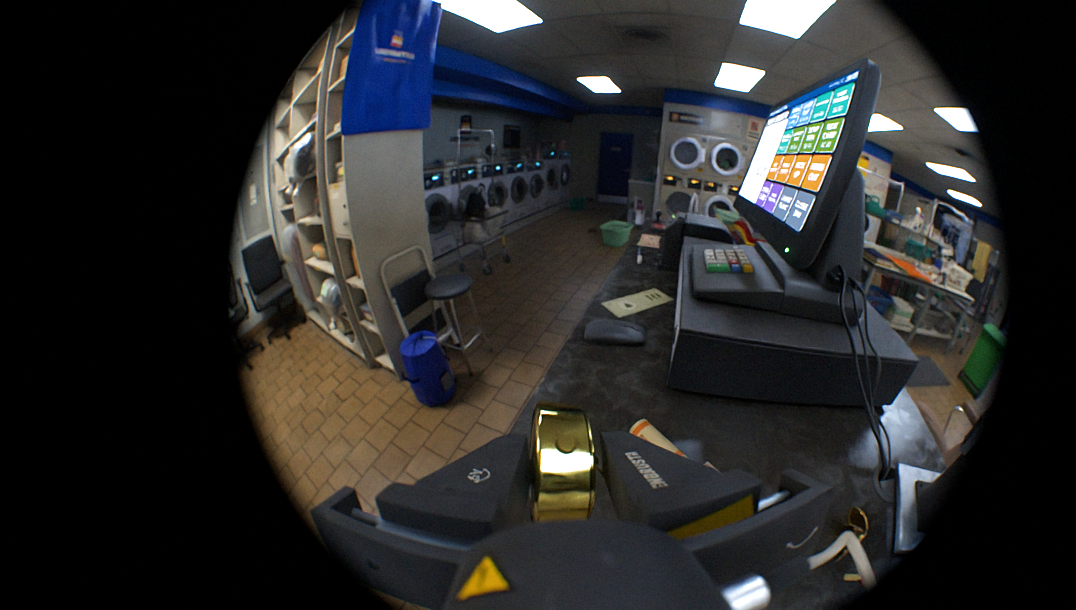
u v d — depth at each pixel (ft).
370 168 3.484
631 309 1.956
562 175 20.859
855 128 0.603
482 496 0.186
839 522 0.587
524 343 6.942
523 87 12.626
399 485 0.165
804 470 0.846
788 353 1.064
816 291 1.198
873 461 0.790
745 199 1.745
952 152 5.552
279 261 4.925
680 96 14.710
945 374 5.493
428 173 8.695
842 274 1.097
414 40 3.058
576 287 9.981
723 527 0.165
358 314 4.512
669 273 2.587
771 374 1.127
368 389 4.520
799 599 0.362
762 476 0.855
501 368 6.025
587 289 9.907
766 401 1.226
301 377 3.917
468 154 16.486
